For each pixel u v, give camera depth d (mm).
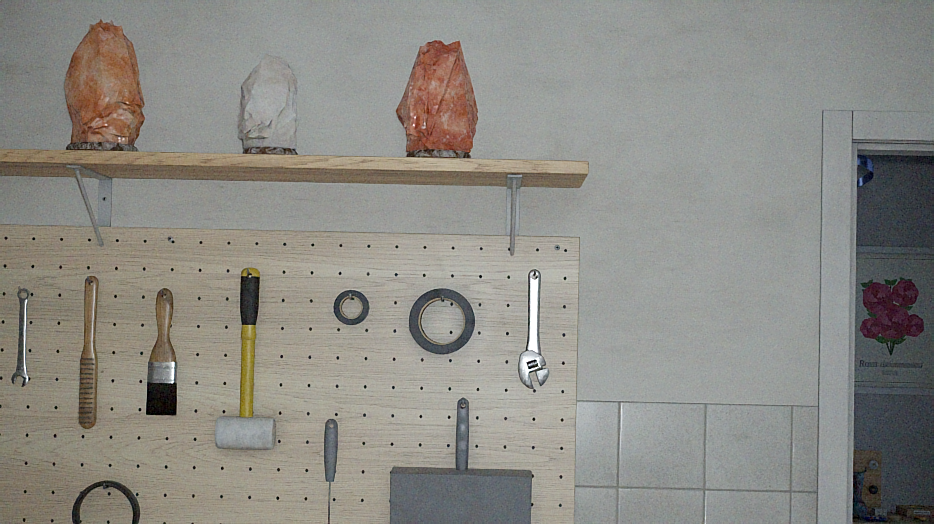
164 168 2785
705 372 2958
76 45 3006
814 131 2972
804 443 2949
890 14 2978
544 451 2938
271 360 2955
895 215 7449
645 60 2984
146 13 3006
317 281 2959
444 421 2944
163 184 2992
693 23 2985
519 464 2938
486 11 2993
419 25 2995
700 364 2959
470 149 2843
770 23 2982
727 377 2957
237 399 2953
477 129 2985
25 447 2957
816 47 2978
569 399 2941
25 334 2930
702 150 2975
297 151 2990
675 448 2953
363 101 2991
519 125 2983
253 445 2894
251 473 2947
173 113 2997
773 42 2980
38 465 2956
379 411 2947
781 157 2971
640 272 2968
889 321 7417
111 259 2968
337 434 2910
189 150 2994
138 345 2961
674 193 2972
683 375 2958
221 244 2965
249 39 3000
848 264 2947
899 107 2970
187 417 2954
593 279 2969
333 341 2954
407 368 2949
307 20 2999
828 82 2975
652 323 2963
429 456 2942
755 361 2957
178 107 2998
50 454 2956
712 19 2984
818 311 2958
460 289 2953
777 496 2946
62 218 2994
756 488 2947
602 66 2985
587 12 2989
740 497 2947
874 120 2957
